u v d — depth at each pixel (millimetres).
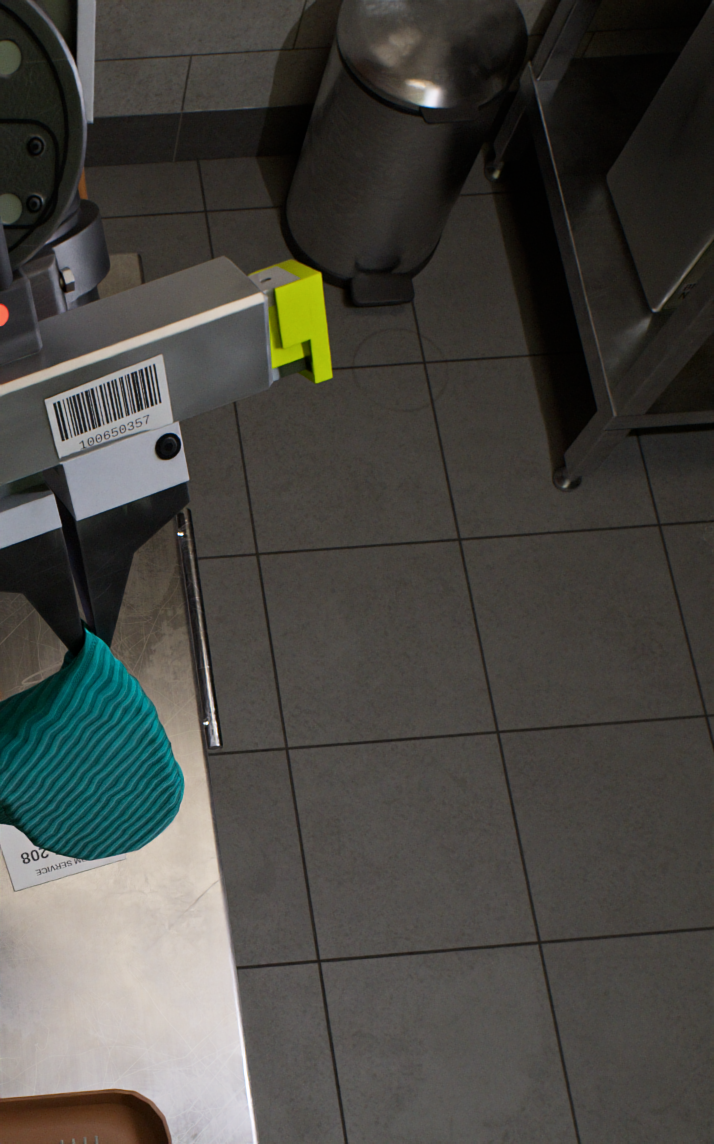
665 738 1813
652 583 1878
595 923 1740
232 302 297
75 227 350
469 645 1848
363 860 1760
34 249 285
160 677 861
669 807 1786
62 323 307
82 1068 791
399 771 1795
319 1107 1670
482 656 1844
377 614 1860
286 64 1908
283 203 2046
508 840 1770
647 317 1766
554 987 1716
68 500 397
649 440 1943
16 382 295
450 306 2003
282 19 1832
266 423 1942
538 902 1747
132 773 479
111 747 464
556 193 1829
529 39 1902
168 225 2037
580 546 1893
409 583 1874
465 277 2017
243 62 1898
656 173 1703
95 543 406
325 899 1745
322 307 388
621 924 1740
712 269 1492
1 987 804
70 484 389
